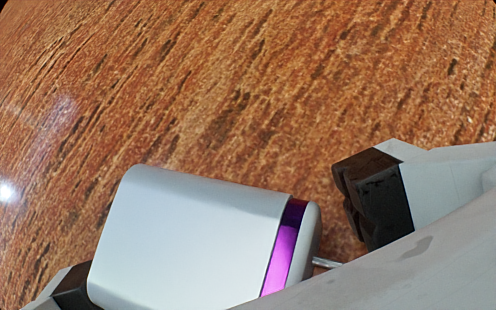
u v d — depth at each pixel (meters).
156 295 0.051
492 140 0.076
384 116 0.085
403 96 0.086
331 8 0.103
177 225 0.055
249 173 0.087
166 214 0.056
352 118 0.087
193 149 0.093
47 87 0.120
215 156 0.091
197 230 0.054
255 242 0.051
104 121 0.105
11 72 0.134
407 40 0.093
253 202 0.054
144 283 0.052
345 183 0.064
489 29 0.089
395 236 0.056
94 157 0.100
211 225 0.054
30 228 0.095
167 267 0.053
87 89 0.113
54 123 0.110
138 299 0.051
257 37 0.104
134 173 0.062
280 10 0.107
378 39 0.095
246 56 0.102
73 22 0.134
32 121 0.114
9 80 0.132
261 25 0.106
